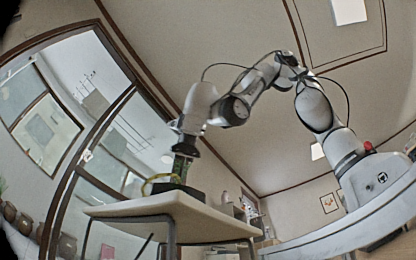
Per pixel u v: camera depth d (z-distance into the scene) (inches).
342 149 12.40
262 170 130.88
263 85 21.63
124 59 50.35
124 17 43.25
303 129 101.41
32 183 23.85
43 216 23.30
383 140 129.24
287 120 94.51
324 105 15.05
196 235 21.24
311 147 112.25
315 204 136.53
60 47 37.88
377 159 8.70
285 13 51.65
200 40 58.42
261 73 23.59
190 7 47.44
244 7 49.76
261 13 51.86
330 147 13.84
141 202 12.42
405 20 37.83
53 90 48.36
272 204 159.80
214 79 72.31
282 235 129.99
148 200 12.21
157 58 60.83
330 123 16.50
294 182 156.32
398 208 3.43
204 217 13.74
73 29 23.48
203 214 13.27
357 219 5.19
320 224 119.53
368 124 105.82
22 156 20.97
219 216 15.51
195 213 12.74
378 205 4.44
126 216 14.58
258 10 50.88
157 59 61.17
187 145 17.86
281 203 155.81
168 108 74.17
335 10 46.02
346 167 11.24
